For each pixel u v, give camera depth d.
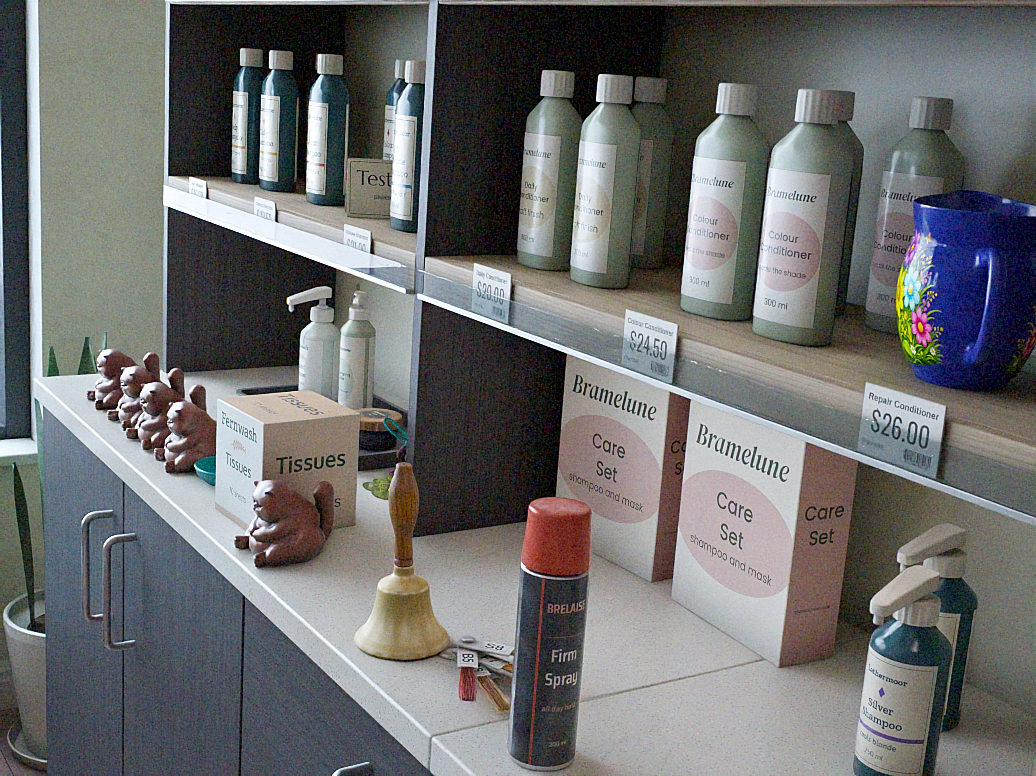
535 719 0.978
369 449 1.746
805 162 1.017
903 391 0.908
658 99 1.375
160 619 1.603
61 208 2.653
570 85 1.316
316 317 1.893
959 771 1.029
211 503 1.513
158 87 2.700
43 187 2.626
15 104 2.655
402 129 1.538
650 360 1.074
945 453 0.839
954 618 1.066
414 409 1.418
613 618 1.272
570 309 1.168
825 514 1.173
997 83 1.119
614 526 1.408
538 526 0.952
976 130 1.139
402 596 1.156
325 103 1.738
